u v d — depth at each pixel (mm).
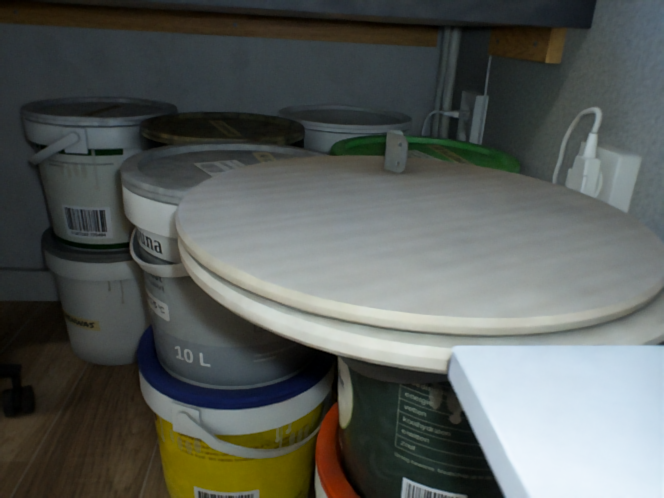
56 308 1356
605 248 395
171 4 677
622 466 183
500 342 289
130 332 1123
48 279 1367
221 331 640
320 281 318
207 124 982
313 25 1194
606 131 637
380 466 494
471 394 222
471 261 358
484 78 1021
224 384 675
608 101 634
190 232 380
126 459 907
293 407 696
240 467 715
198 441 700
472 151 884
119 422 989
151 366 708
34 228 1330
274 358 678
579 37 698
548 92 776
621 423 204
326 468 561
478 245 386
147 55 1207
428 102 1301
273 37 1196
